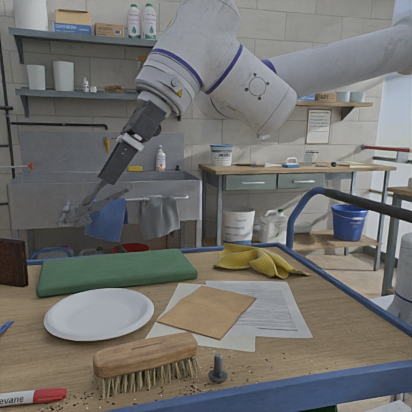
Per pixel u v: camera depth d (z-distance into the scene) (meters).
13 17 2.633
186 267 1.050
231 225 2.956
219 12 0.611
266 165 3.095
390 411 1.357
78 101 2.841
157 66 0.597
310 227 3.444
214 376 0.628
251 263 1.091
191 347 0.640
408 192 2.238
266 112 0.663
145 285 1.002
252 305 0.898
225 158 2.992
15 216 2.324
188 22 0.604
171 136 3.059
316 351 0.724
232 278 1.056
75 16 2.692
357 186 3.639
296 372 0.662
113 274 0.994
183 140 3.091
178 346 0.634
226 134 3.194
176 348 0.630
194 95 0.638
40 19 2.504
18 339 0.751
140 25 2.748
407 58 0.874
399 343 0.760
